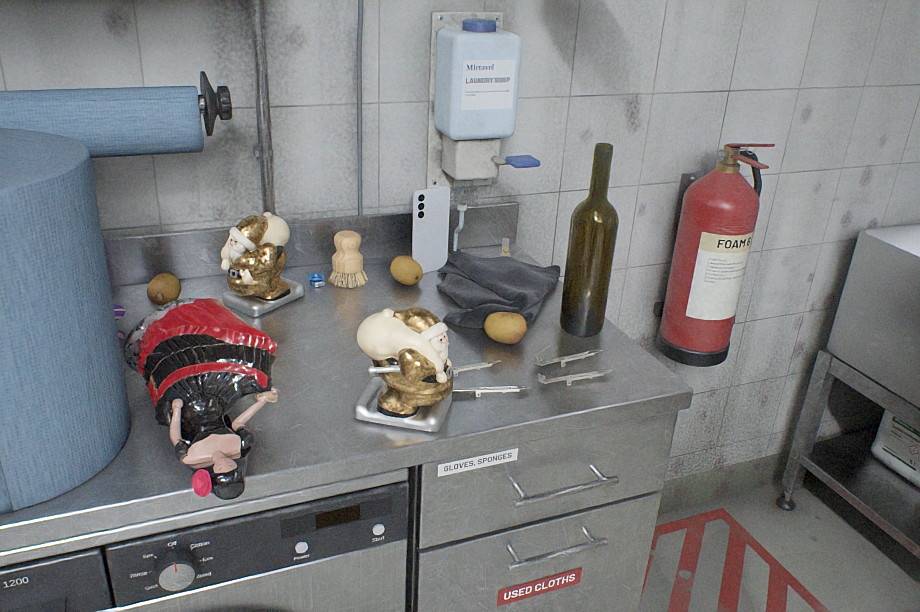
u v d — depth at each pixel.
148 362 1.032
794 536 2.214
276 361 1.185
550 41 1.523
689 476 2.253
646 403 1.143
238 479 0.887
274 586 1.052
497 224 1.633
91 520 0.884
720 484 2.323
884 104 1.924
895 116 1.955
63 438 0.874
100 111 1.063
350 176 1.487
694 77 1.683
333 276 1.441
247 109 1.365
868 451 2.256
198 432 0.940
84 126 1.058
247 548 1.003
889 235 2.019
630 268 1.841
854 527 2.260
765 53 1.726
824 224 2.023
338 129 1.440
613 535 1.273
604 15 1.543
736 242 1.672
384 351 1.006
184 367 0.999
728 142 1.792
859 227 2.077
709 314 1.744
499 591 1.225
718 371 2.109
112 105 1.069
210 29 1.289
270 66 1.349
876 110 1.922
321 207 1.492
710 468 2.273
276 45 1.338
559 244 1.736
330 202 1.494
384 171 1.509
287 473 0.957
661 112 1.689
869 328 1.970
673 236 1.849
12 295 0.782
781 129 1.835
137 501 0.896
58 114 1.044
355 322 1.311
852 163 1.968
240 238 1.268
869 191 2.034
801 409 2.316
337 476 0.988
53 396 0.850
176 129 1.103
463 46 1.343
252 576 1.033
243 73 1.337
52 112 1.041
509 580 1.224
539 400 1.122
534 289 1.390
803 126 1.856
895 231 2.021
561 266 1.764
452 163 1.472
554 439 1.130
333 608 1.110
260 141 1.358
